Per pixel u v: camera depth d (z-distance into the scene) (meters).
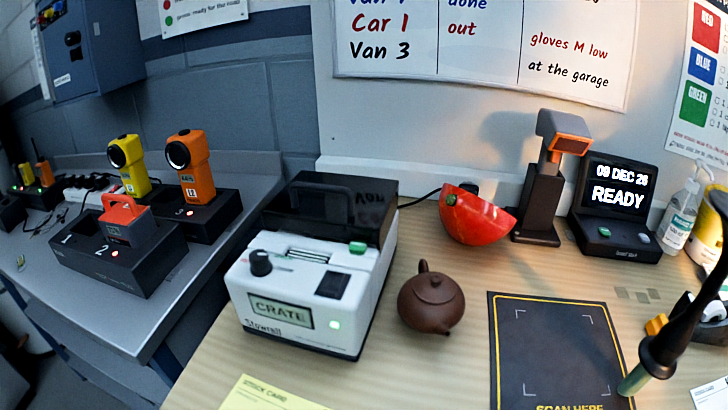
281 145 0.737
